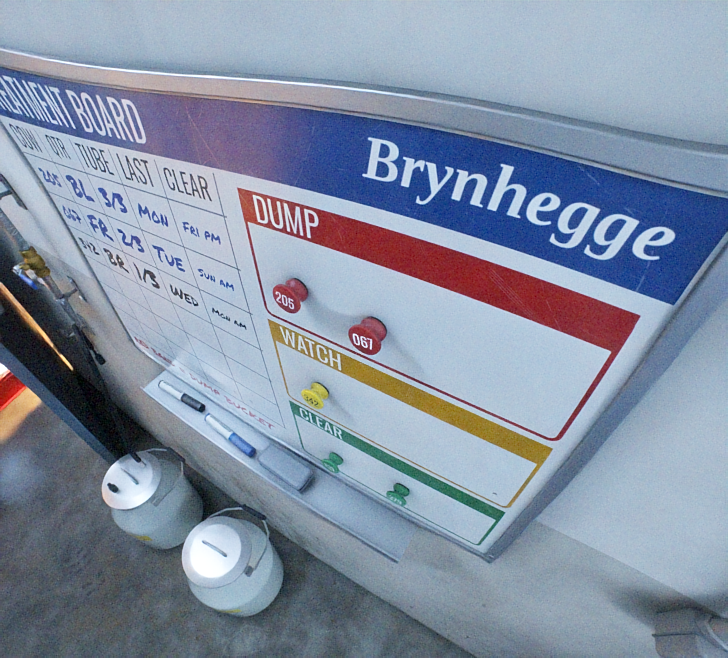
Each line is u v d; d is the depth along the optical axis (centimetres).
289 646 134.3
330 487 68.8
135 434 199.3
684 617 40.6
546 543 48.8
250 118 29.0
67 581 148.2
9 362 121.4
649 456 30.3
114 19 31.2
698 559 35.0
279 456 69.7
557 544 47.5
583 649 67.8
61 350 209.7
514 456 38.4
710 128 16.3
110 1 30.2
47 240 85.5
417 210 26.7
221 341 59.2
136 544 159.3
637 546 38.8
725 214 17.0
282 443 73.3
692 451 27.7
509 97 20.1
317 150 27.8
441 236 27.1
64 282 101.4
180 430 136.4
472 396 36.0
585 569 47.9
